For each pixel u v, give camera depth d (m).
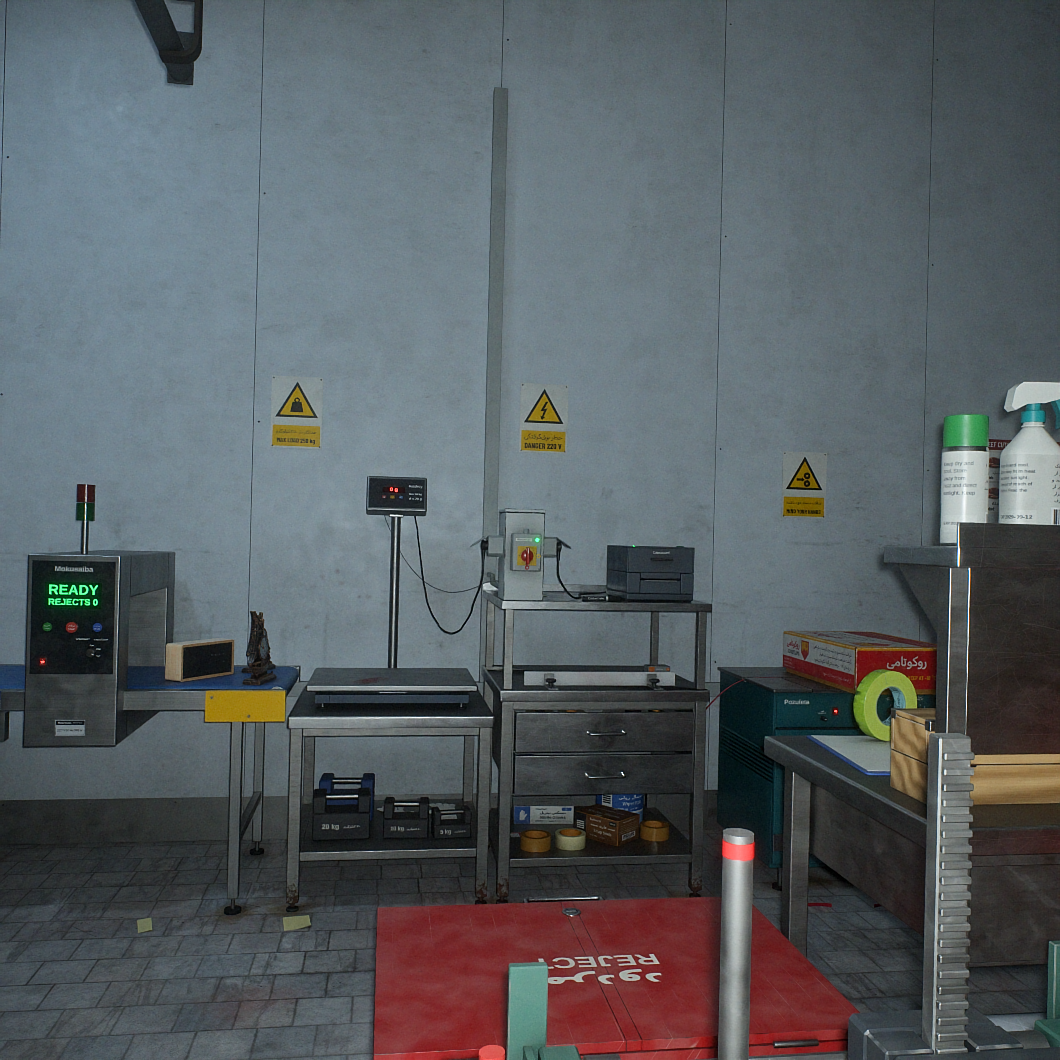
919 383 4.390
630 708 3.386
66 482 3.843
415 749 4.049
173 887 3.401
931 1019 0.770
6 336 3.810
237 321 3.942
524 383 4.116
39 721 3.011
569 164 4.148
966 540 1.357
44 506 3.831
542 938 1.755
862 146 4.348
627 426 4.186
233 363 3.939
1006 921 1.427
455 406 4.074
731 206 4.256
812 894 3.487
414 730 3.274
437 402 4.063
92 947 2.898
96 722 3.036
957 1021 0.763
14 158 3.814
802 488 4.303
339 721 3.217
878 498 4.360
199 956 2.854
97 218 3.861
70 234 3.846
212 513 3.927
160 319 3.897
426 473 4.056
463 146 4.079
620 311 4.181
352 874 3.575
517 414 4.114
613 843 3.493
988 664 1.382
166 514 3.900
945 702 1.376
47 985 2.650
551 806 3.736
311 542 3.986
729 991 0.738
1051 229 4.489
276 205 3.964
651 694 3.377
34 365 3.825
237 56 3.942
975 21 4.431
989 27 4.441
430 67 4.058
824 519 4.321
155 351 3.894
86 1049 2.330
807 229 4.309
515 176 4.113
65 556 3.022
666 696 3.385
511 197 4.110
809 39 4.310
